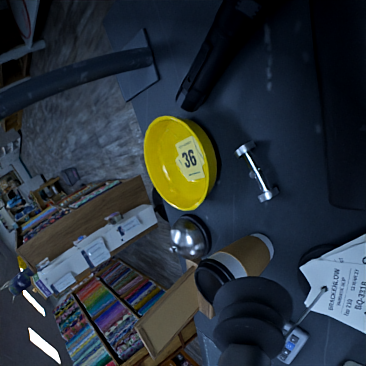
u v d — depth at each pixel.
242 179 0.196
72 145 2.338
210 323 0.535
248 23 0.071
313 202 0.148
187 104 0.153
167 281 2.999
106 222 1.820
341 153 0.080
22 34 0.970
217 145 0.187
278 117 0.120
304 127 0.111
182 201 0.270
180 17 0.100
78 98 1.475
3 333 3.297
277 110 0.116
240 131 0.155
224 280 0.198
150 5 0.102
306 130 0.111
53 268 1.456
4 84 1.616
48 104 1.955
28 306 5.837
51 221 1.772
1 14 0.841
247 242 0.214
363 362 0.192
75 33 0.871
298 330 0.261
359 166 0.077
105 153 1.892
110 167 2.032
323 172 0.124
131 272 3.846
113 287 3.815
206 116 0.169
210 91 0.144
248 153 0.156
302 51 0.072
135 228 1.641
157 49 0.138
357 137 0.067
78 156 2.451
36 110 2.340
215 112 0.158
